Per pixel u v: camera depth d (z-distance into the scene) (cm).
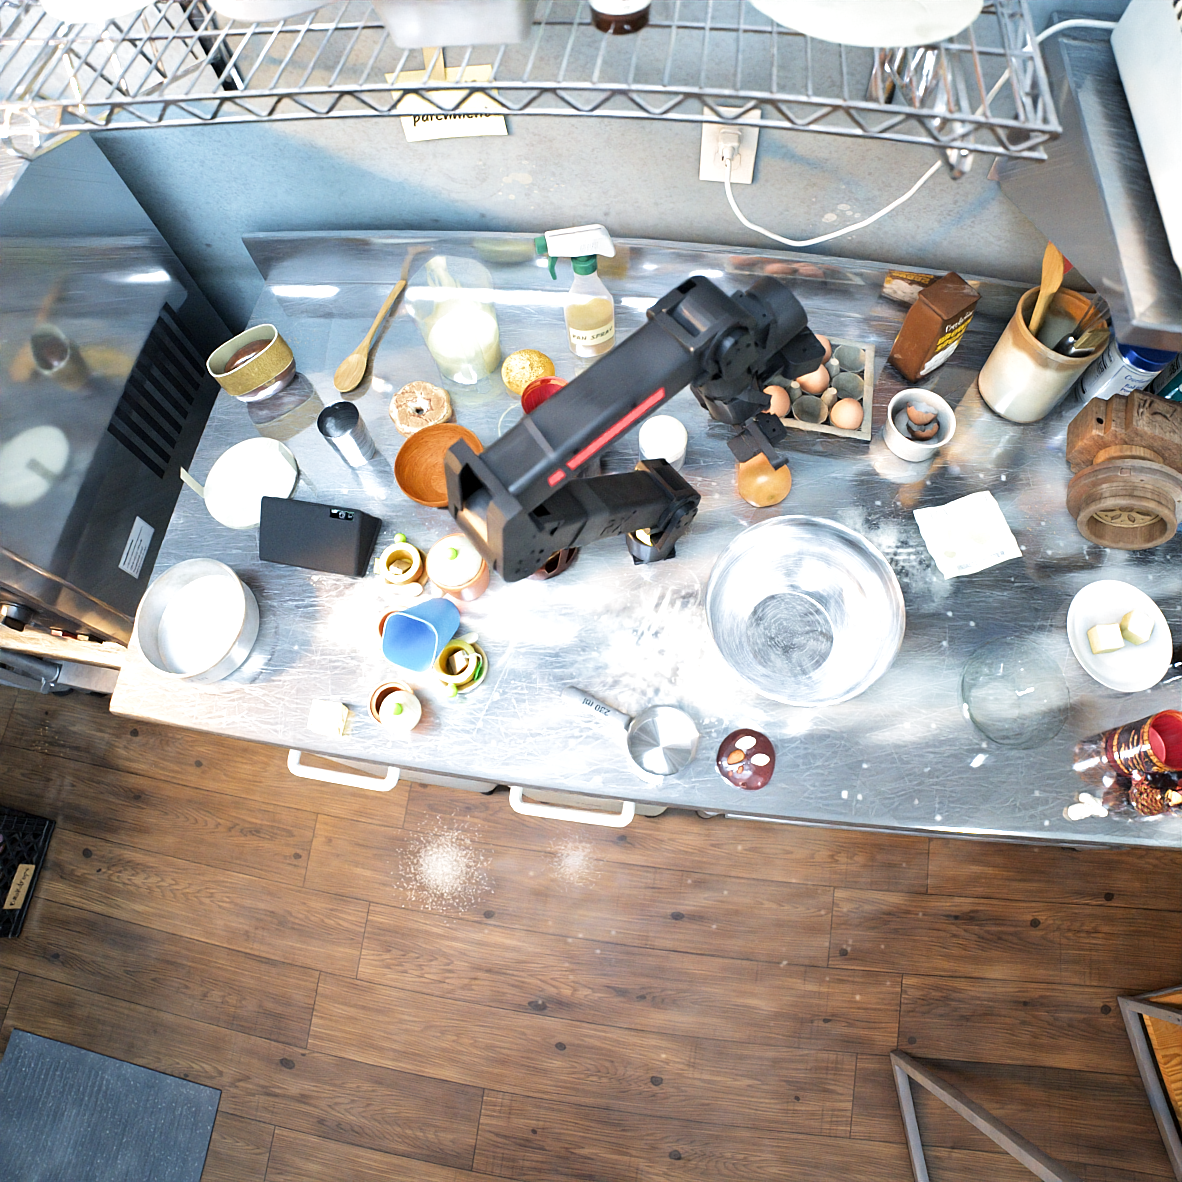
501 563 63.2
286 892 167.9
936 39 48.0
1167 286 52.4
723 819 169.3
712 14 73.1
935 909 158.7
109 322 95.7
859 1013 151.9
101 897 168.7
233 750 181.0
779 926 160.0
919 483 97.9
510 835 170.6
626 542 97.1
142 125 53.8
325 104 89.4
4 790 179.6
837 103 46.3
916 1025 150.0
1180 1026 140.1
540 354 105.0
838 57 75.4
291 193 104.7
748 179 93.1
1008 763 84.1
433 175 99.7
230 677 93.4
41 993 160.7
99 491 98.7
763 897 162.5
